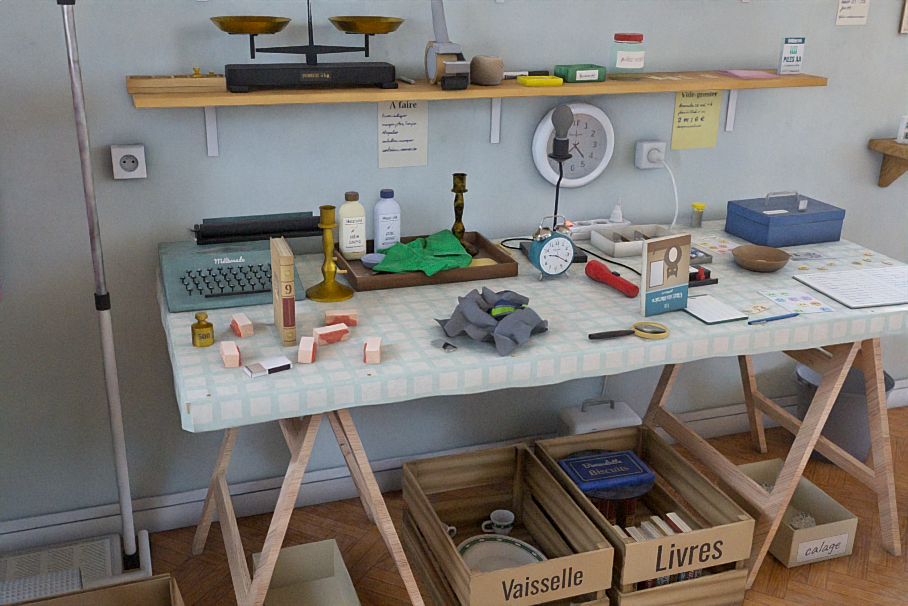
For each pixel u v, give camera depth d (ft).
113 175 7.288
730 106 8.916
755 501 7.895
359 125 7.799
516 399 9.244
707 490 7.908
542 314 6.769
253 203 7.722
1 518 7.910
